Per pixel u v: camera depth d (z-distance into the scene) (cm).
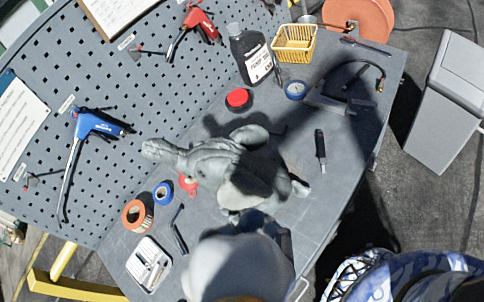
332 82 68.7
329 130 60.3
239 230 22.2
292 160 59.0
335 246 120.1
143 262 55.2
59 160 44.0
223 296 12.4
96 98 46.8
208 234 17.2
